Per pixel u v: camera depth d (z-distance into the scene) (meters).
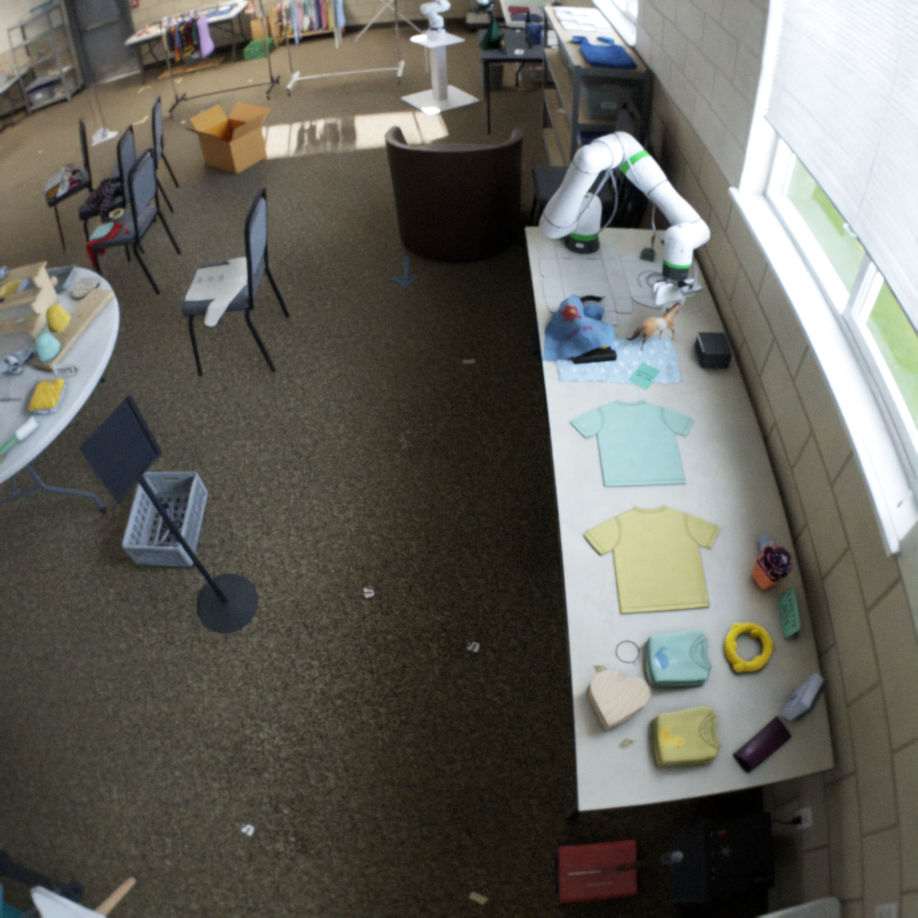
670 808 2.125
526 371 3.425
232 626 2.627
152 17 6.661
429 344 3.565
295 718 2.402
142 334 3.759
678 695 1.688
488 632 2.607
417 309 3.737
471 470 3.073
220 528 2.927
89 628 2.615
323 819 2.156
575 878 1.927
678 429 2.227
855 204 1.495
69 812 2.081
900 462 1.492
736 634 1.756
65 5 6.115
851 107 1.388
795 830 1.696
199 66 6.906
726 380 2.363
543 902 1.939
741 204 2.200
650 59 3.124
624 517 2.031
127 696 2.431
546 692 2.446
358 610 2.680
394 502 2.985
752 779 1.515
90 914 1.173
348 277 3.944
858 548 1.564
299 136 5.234
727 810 2.074
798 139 1.736
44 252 4.520
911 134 1.141
